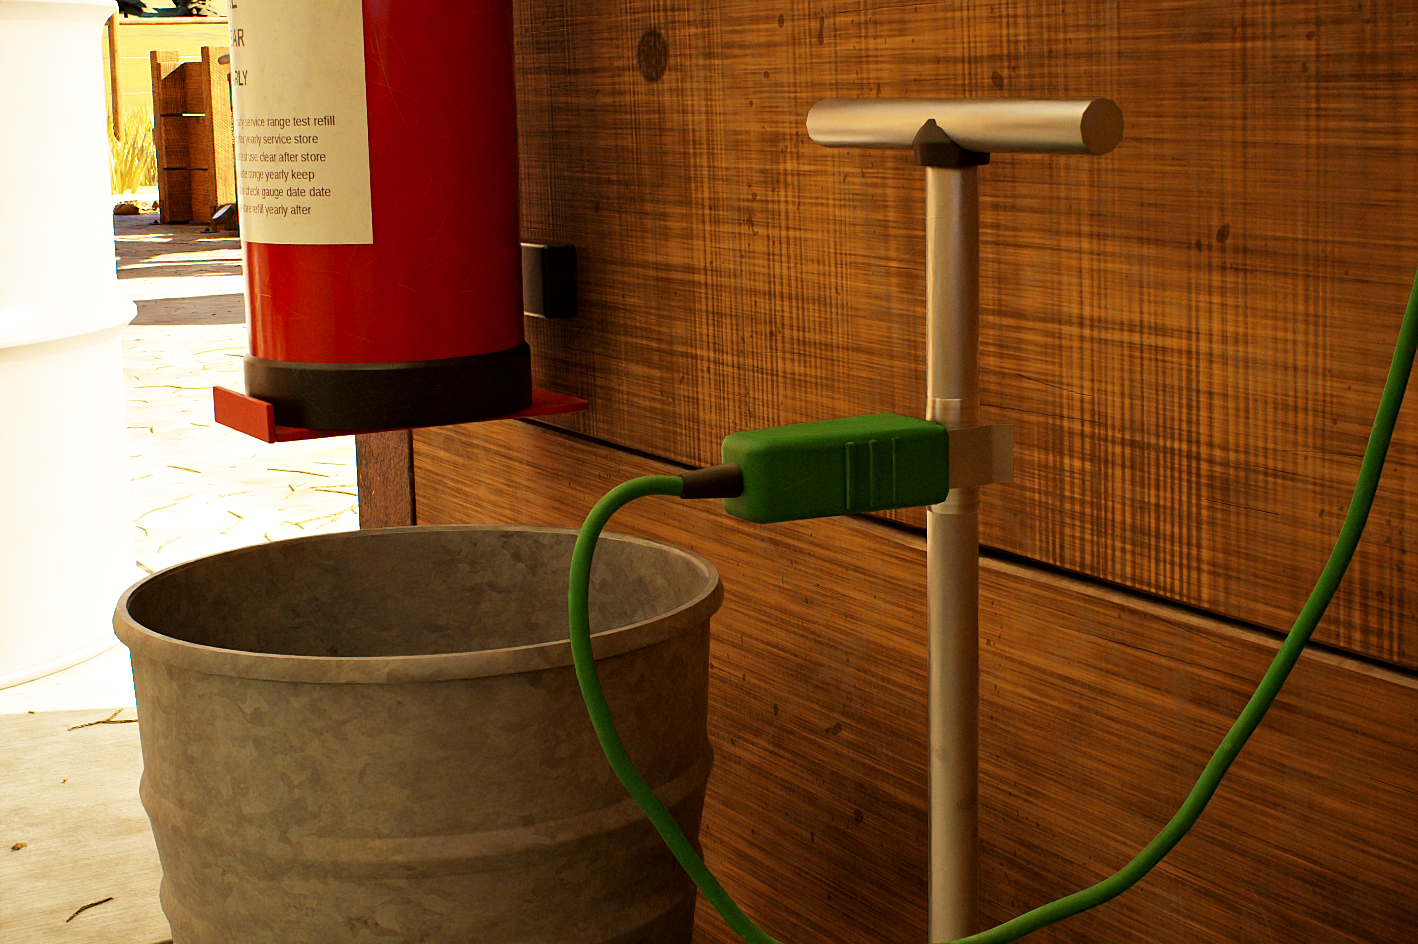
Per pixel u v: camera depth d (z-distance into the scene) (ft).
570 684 2.703
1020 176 2.785
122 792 5.000
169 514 8.270
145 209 28.575
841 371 3.193
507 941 2.742
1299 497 2.420
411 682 2.622
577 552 2.026
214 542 7.742
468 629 3.414
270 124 3.608
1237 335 2.477
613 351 3.816
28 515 5.929
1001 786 2.960
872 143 2.279
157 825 2.859
